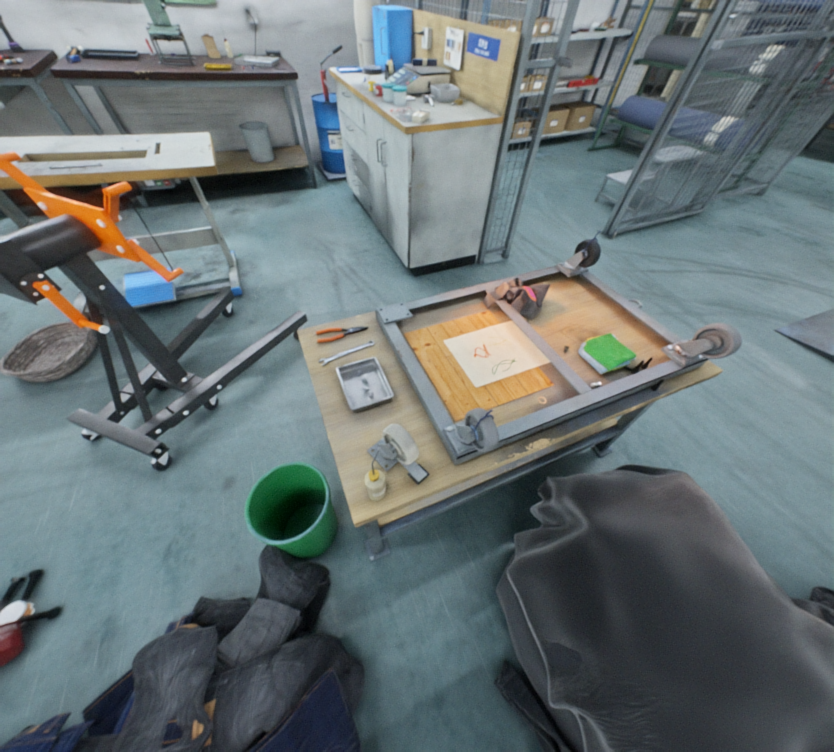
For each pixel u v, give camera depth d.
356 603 1.140
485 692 1.010
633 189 2.546
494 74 1.809
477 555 1.243
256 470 1.440
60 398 1.665
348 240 2.728
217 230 2.138
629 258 2.632
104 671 1.037
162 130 3.228
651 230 2.934
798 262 2.595
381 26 2.420
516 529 1.305
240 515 1.319
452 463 0.815
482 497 1.384
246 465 1.454
